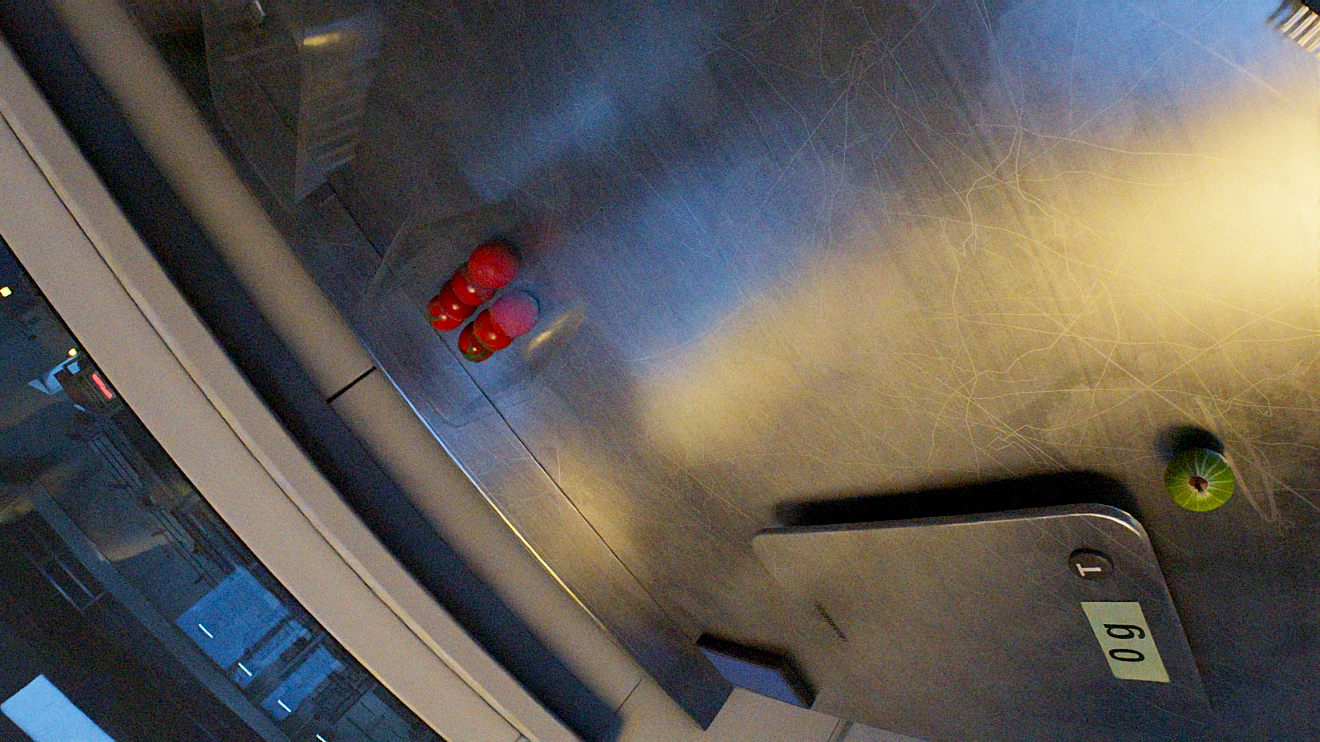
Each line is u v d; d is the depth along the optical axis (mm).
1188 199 134
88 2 364
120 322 374
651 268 285
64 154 318
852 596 321
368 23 297
